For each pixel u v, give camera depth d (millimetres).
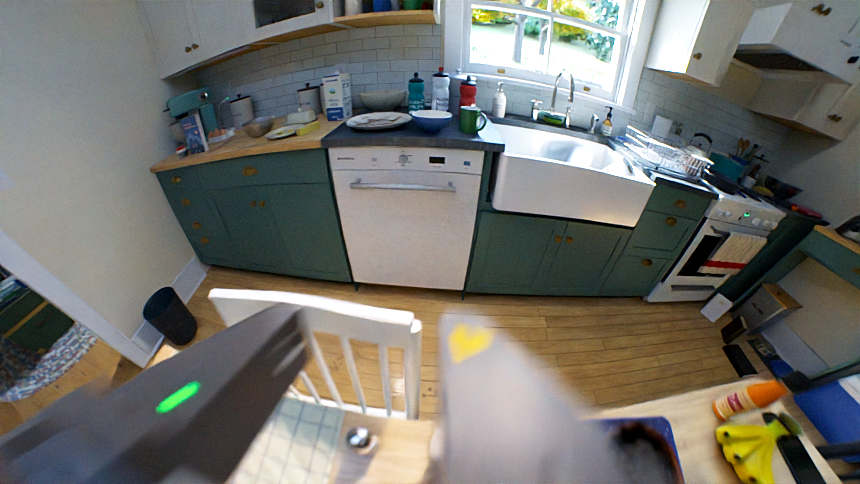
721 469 193
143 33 719
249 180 1065
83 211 656
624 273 1194
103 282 772
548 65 1111
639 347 1117
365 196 1077
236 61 1146
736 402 226
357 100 1344
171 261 1263
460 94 1006
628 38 860
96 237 731
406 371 437
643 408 310
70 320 1034
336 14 816
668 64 743
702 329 1112
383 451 314
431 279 1357
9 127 346
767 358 826
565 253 1149
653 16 715
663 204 874
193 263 1460
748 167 992
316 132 987
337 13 821
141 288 1016
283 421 335
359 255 1302
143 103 862
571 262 1191
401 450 316
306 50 1135
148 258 1071
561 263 1193
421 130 935
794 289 800
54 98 456
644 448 154
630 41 863
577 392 1001
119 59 656
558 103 1200
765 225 733
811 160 688
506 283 1333
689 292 1185
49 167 493
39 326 822
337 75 973
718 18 482
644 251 1066
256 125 978
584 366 1095
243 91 1289
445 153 917
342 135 917
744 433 198
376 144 897
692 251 967
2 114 320
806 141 701
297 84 1278
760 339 898
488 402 50
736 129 921
